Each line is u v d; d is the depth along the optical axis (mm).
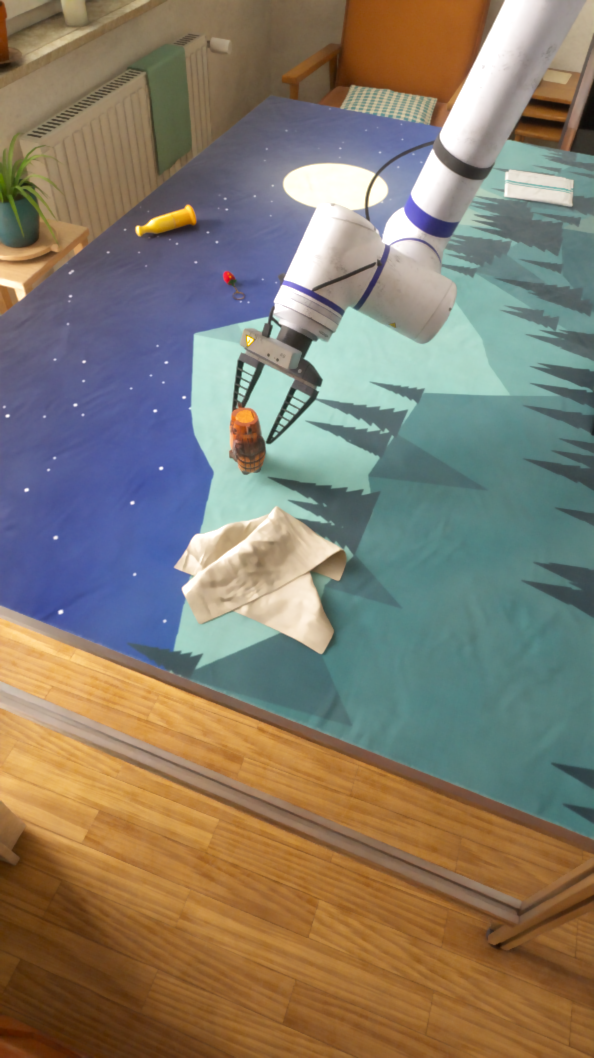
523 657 858
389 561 948
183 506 998
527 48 796
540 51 799
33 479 1021
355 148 1859
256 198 1644
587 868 877
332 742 795
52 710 1292
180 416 1125
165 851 1341
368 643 862
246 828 1374
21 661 1594
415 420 1142
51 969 1209
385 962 1235
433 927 1274
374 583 923
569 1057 1157
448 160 909
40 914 1263
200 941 1245
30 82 1861
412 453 1090
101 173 2107
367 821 1392
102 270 1407
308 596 892
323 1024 1173
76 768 1439
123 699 1543
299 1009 1185
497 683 833
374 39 2888
